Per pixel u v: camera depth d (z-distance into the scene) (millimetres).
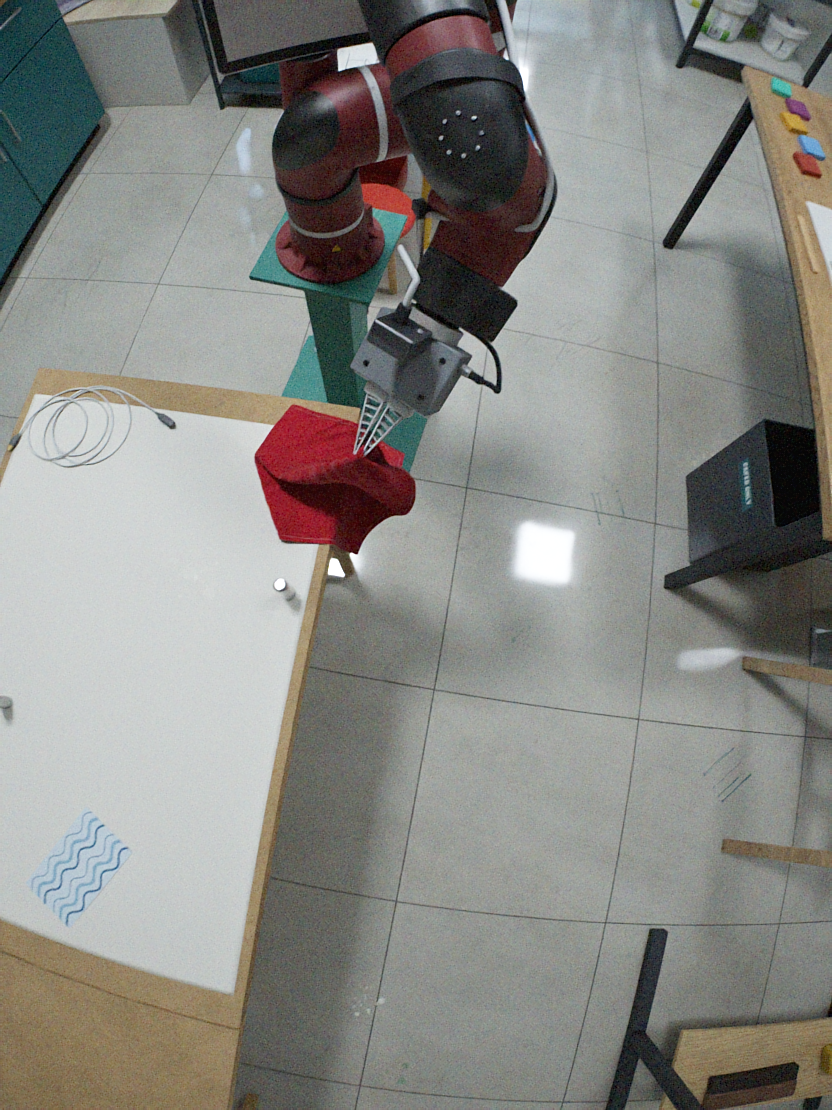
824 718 1474
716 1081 996
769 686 1496
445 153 332
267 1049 1204
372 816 1385
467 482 1623
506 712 1464
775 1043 1041
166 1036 569
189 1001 585
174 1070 556
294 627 715
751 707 1480
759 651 1522
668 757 1441
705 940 1306
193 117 2022
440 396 536
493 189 343
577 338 1765
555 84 2148
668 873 1358
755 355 1788
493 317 512
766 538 1086
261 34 530
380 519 836
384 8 294
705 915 1325
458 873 1353
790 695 1490
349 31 564
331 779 1406
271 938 1290
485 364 1725
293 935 1295
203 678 694
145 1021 573
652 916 1326
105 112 1924
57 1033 558
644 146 2055
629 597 1553
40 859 622
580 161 2001
